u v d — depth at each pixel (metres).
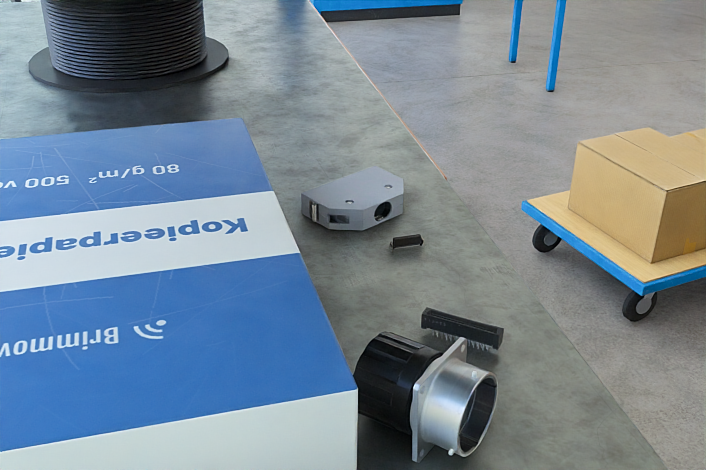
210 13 1.015
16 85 0.781
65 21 0.764
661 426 2.150
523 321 0.454
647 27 5.498
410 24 5.511
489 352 0.430
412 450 0.357
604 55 4.949
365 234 0.537
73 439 0.300
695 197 2.438
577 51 5.015
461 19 5.633
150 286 0.386
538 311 0.463
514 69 4.702
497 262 0.508
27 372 0.331
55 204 0.458
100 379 0.328
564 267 2.833
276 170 0.622
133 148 0.526
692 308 2.624
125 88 0.765
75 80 0.783
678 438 2.112
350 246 0.524
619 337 2.486
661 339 2.479
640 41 5.212
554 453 0.367
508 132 3.884
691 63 4.828
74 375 0.330
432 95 4.315
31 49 0.880
